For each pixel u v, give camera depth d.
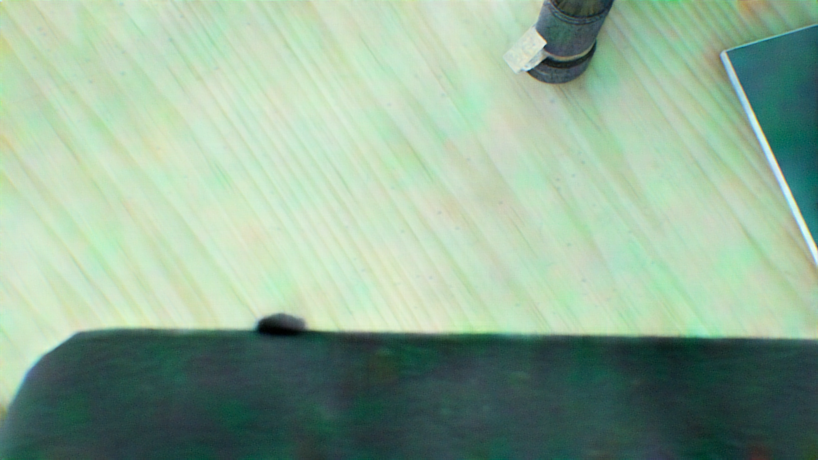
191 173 0.524
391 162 0.525
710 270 0.522
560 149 0.525
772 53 0.523
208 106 0.526
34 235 0.522
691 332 0.520
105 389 0.071
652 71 0.528
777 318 0.521
